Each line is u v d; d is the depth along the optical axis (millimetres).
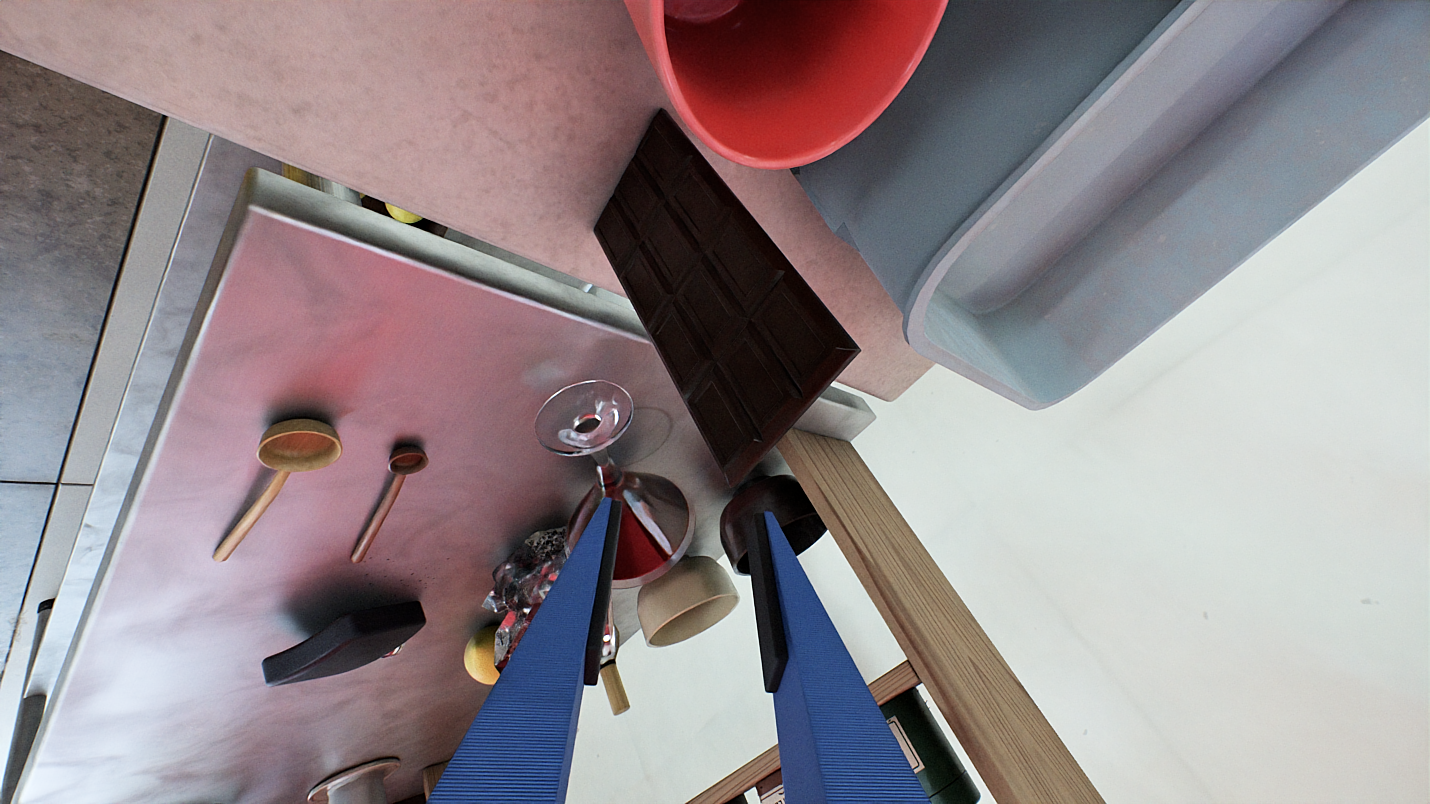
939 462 765
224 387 282
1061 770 461
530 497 470
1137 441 653
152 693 439
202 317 257
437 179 254
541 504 485
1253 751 546
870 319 501
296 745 622
